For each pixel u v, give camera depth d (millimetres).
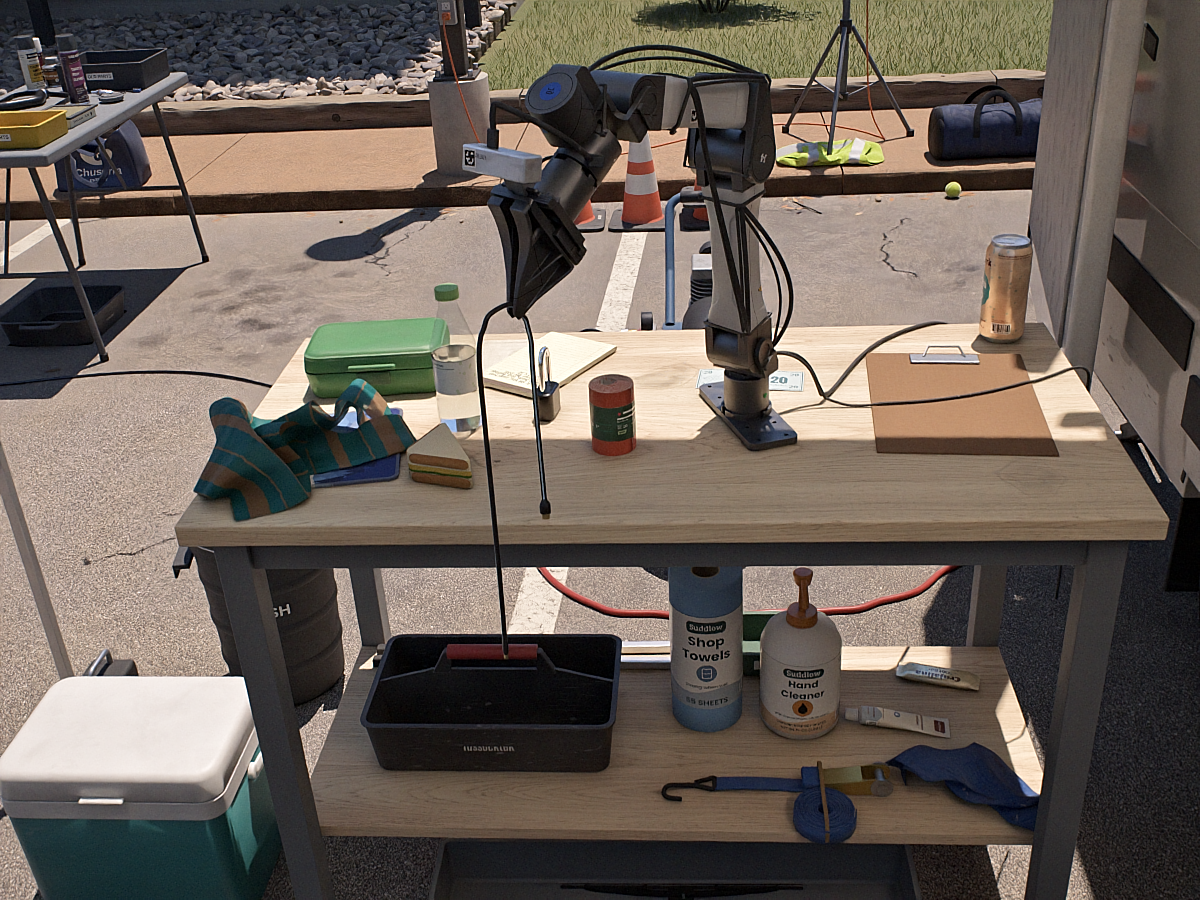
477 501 1568
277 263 5071
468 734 1922
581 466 1634
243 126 6692
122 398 3980
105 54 4817
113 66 4571
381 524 1531
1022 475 1553
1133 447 3352
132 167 5804
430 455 1593
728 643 1949
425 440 1630
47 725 2036
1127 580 2814
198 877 2013
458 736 1926
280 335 4382
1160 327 2496
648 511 1524
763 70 7407
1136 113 2591
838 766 1940
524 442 1703
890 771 1924
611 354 1950
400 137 6425
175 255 5232
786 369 1867
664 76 1320
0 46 8726
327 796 1941
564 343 1973
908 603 2781
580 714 2030
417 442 1626
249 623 1653
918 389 1776
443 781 1957
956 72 7009
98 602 2956
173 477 3490
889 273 4602
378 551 1596
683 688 2000
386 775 1976
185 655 2752
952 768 1843
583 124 1238
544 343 1977
